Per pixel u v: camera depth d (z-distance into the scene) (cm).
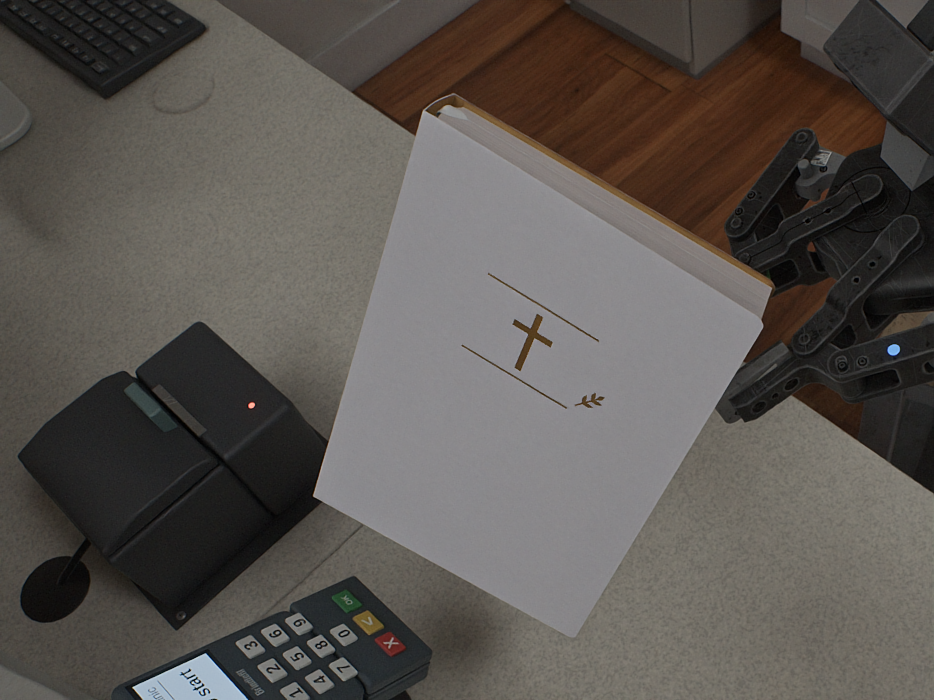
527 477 44.6
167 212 91.3
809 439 77.1
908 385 39.3
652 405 40.4
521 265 38.4
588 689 68.9
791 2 186.4
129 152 95.3
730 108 198.9
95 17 102.2
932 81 31.5
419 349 42.1
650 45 205.3
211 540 71.3
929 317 37.5
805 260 41.5
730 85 201.9
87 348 84.5
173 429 68.1
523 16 214.9
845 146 192.7
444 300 40.3
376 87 206.9
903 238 38.1
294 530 75.5
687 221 185.8
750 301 38.3
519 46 210.5
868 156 40.9
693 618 70.9
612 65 206.3
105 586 74.1
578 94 202.8
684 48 193.7
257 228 89.8
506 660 70.1
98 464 66.7
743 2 198.1
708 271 38.3
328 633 60.2
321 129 95.3
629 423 41.3
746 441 77.2
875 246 38.7
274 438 70.2
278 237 89.2
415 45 212.0
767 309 175.7
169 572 69.9
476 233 38.2
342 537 75.1
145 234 90.2
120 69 98.4
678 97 201.0
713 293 36.8
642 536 74.0
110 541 64.5
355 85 206.4
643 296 37.7
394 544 74.6
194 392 70.4
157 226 90.6
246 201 91.4
